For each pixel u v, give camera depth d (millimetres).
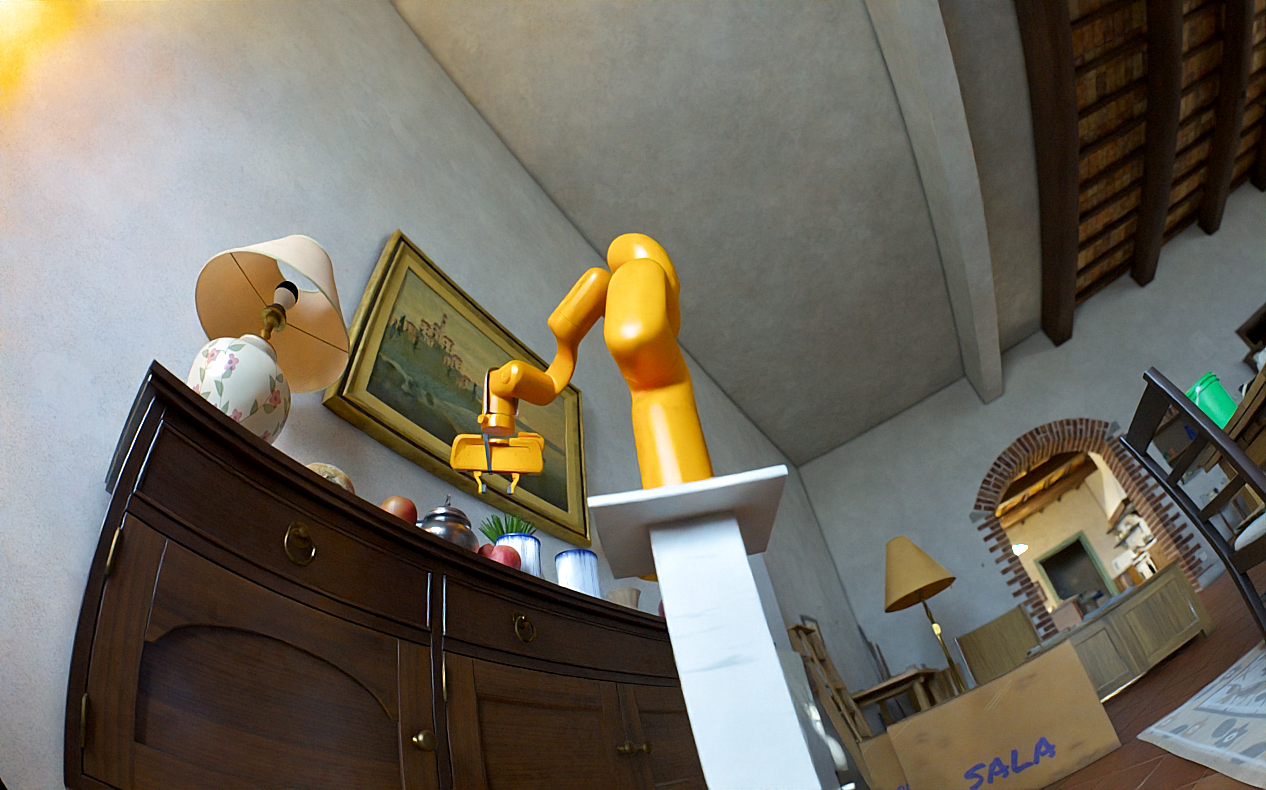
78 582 275
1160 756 820
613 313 742
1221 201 5286
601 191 3586
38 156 352
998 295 5622
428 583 669
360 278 1437
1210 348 4969
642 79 3148
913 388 6342
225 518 399
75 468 359
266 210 1112
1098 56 3812
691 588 506
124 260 598
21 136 294
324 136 1476
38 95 330
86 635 143
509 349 2051
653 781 795
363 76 1843
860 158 3979
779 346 5138
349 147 1607
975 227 4071
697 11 2947
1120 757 1023
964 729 1476
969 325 5159
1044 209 4769
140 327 612
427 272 1736
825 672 2916
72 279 445
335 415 1115
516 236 2727
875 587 5390
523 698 689
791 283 4643
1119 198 5048
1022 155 4373
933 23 2833
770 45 3214
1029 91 3888
